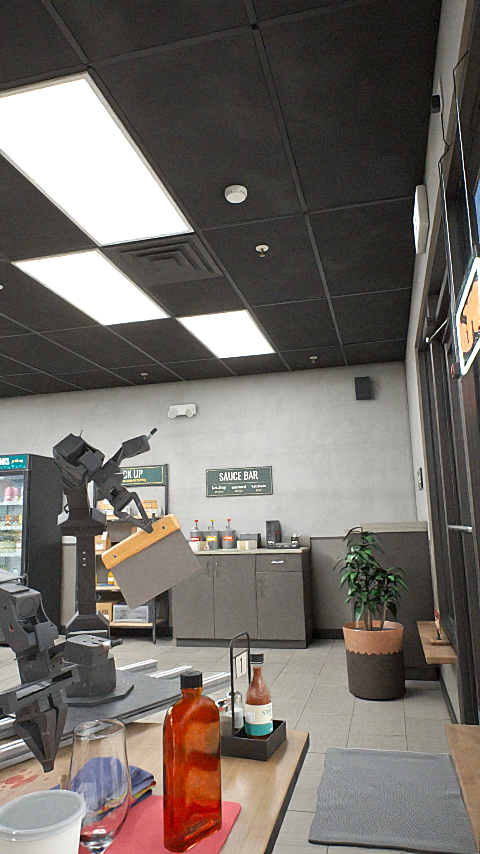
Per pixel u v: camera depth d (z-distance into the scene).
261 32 1.939
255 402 6.338
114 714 1.210
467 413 2.125
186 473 6.404
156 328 4.807
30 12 1.837
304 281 3.962
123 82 2.138
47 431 6.908
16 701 0.707
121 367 5.935
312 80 2.158
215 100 2.243
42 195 2.840
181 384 6.584
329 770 2.707
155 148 2.517
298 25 1.916
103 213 3.002
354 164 2.677
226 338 5.085
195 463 6.396
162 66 2.069
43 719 0.736
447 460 3.082
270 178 2.764
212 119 2.348
